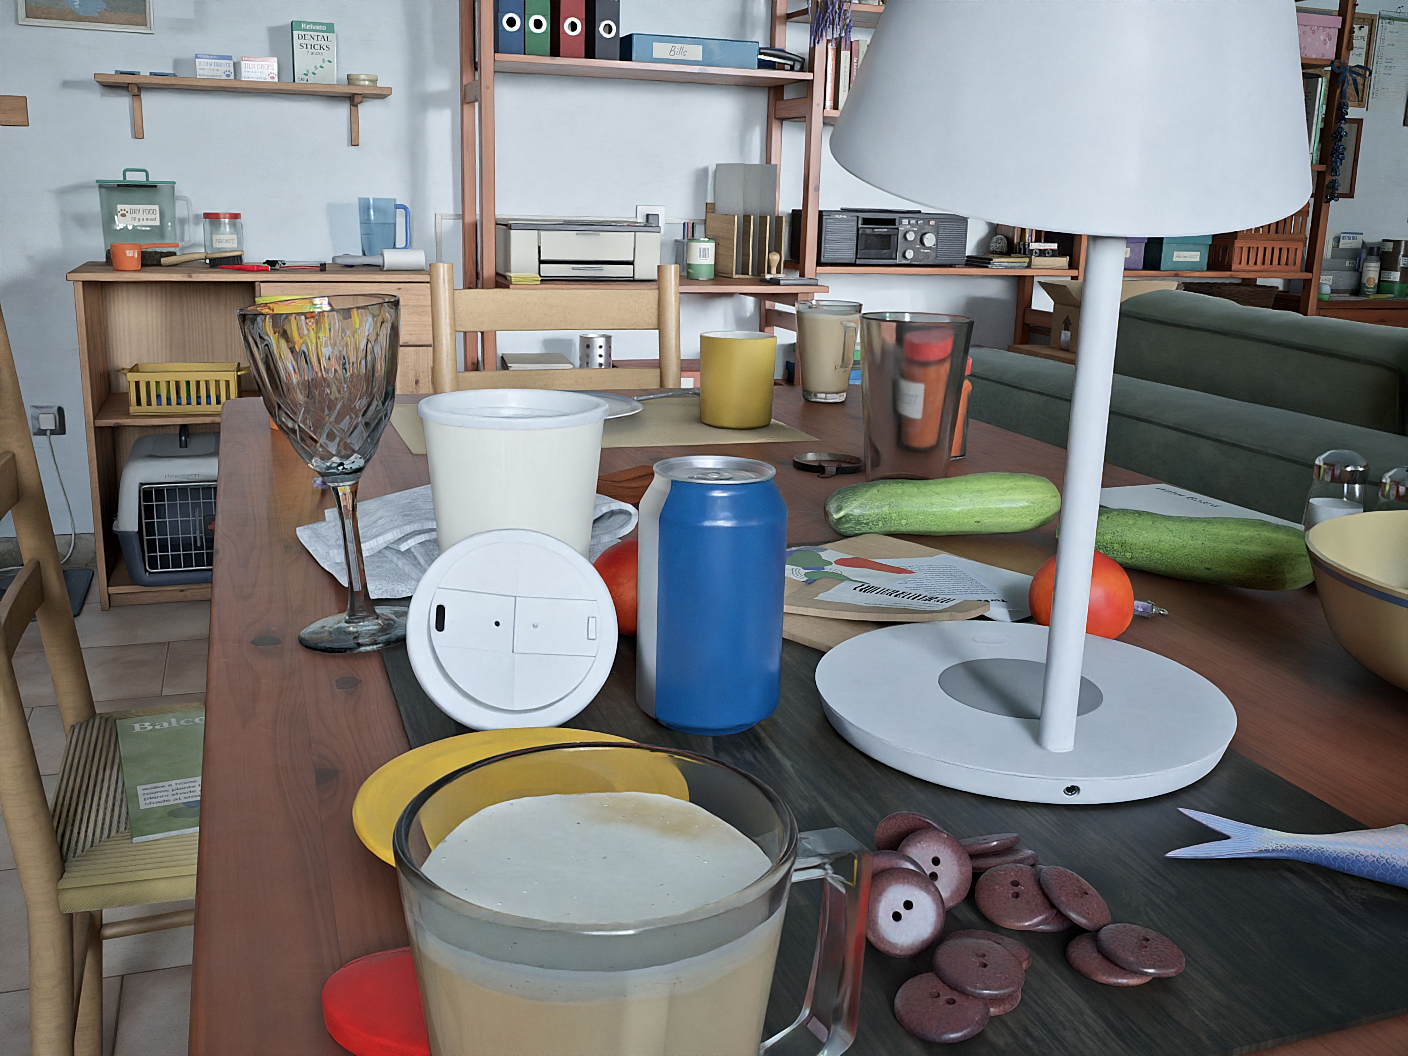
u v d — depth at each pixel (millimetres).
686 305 3816
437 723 589
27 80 3135
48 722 2429
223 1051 368
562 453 602
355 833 494
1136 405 1356
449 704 567
